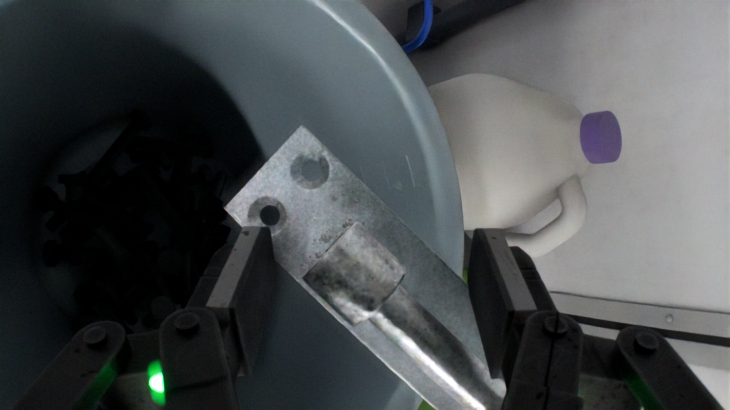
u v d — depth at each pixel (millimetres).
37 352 239
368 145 270
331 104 270
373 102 247
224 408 62
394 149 256
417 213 255
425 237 251
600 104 459
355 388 245
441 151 239
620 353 77
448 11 605
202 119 375
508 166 347
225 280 100
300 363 289
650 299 386
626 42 435
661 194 390
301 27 224
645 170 408
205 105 346
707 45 356
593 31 472
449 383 106
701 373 329
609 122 316
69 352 76
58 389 68
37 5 148
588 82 474
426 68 731
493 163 353
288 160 131
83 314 301
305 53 243
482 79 380
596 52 467
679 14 381
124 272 313
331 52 234
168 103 351
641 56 419
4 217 259
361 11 212
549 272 491
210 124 379
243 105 325
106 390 79
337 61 238
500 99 355
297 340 310
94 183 339
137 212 359
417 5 664
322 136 298
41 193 324
